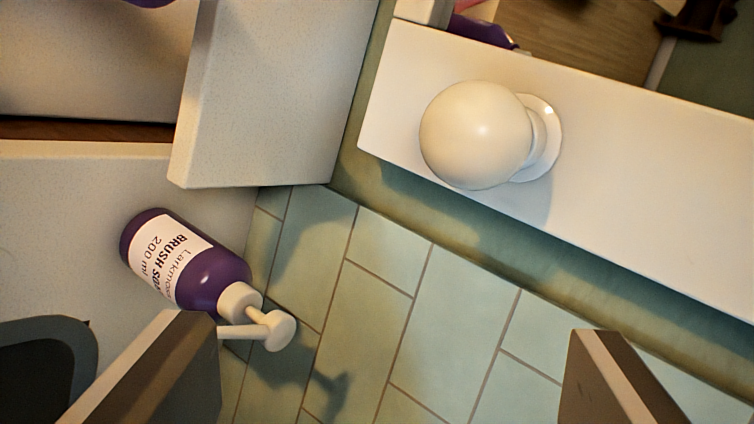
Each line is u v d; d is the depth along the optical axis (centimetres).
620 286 40.3
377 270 51.0
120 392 8.1
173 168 43.3
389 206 51.0
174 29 55.0
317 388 56.1
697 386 37.1
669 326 38.7
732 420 36.1
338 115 51.6
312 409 56.6
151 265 46.9
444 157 32.3
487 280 45.0
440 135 32.1
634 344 39.5
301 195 55.6
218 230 57.2
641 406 8.1
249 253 60.3
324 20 46.2
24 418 56.6
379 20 50.3
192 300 44.4
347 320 53.4
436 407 48.5
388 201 51.0
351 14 48.1
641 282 39.5
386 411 51.5
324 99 49.6
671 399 8.3
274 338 42.3
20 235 43.5
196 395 9.7
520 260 44.3
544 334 42.7
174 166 43.2
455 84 33.3
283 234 57.3
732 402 36.1
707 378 37.6
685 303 38.0
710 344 37.4
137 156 48.0
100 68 51.4
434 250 47.6
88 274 48.8
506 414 44.9
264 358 60.1
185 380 9.2
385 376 51.3
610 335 10.1
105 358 53.4
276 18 42.9
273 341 42.3
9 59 46.0
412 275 49.0
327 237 54.1
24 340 46.8
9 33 45.4
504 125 31.4
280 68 44.9
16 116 48.9
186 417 9.3
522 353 43.8
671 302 38.5
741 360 36.4
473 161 31.8
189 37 56.4
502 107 31.6
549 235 42.9
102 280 50.0
